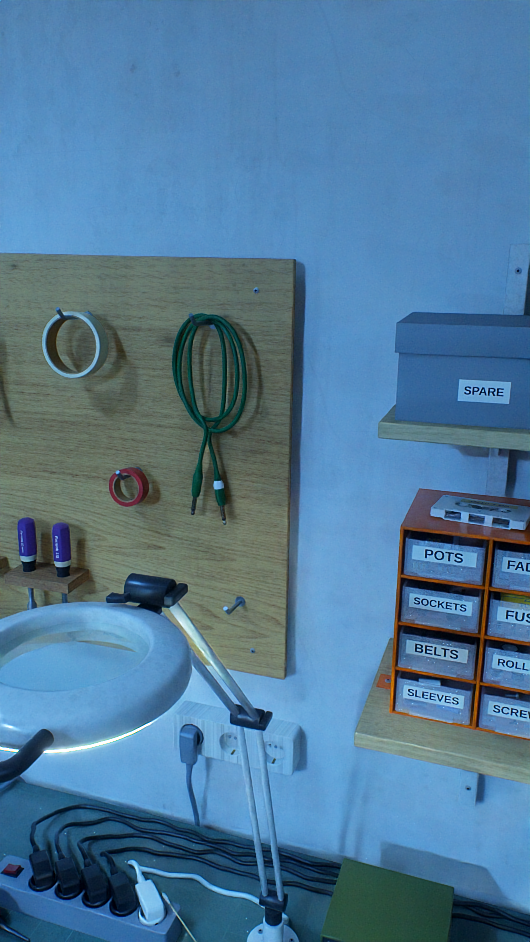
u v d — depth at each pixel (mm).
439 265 962
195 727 1213
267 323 1019
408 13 904
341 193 977
